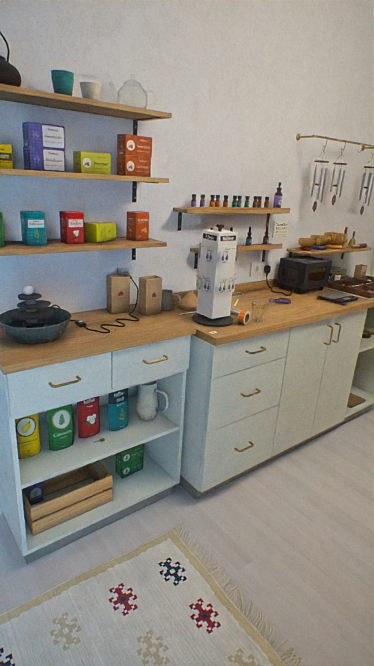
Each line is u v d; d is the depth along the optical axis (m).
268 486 2.232
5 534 1.844
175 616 1.537
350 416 2.898
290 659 1.418
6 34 1.413
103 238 1.713
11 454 1.487
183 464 2.104
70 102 1.424
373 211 3.110
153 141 1.860
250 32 1.992
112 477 2.069
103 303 1.958
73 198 1.721
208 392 1.843
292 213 2.569
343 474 2.361
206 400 1.864
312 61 2.287
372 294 2.468
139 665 1.377
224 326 1.864
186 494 2.141
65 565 1.716
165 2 1.704
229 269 1.831
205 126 2.000
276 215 2.488
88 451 1.751
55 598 1.576
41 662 1.369
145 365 1.693
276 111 2.240
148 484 2.037
